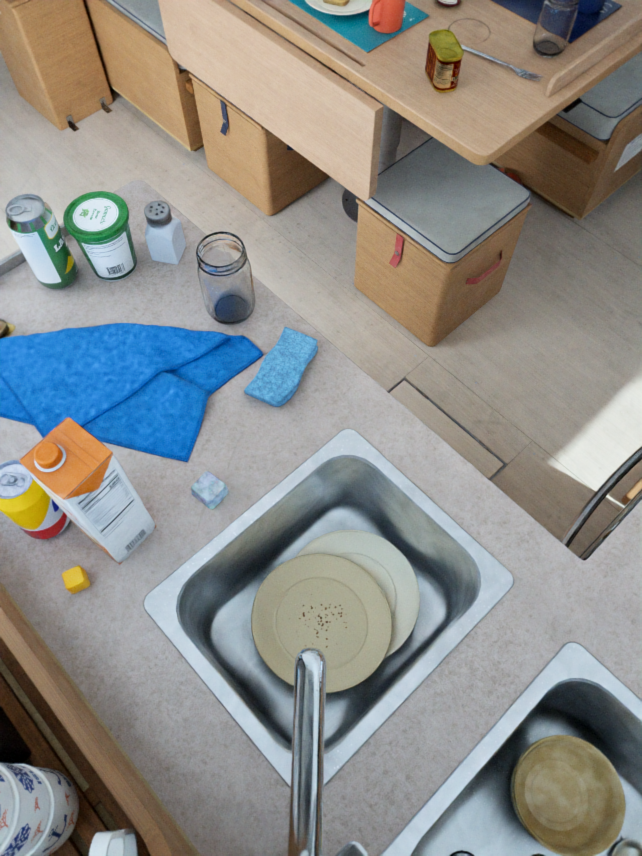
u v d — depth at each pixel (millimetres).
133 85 2503
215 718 808
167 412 995
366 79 1572
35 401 1002
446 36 1515
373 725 801
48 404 999
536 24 1659
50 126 2626
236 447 975
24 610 868
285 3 1709
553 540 909
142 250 1147
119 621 861
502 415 2029
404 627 989
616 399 2054
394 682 884
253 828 755
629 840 869
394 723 805
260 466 961
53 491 704
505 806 895
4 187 2474
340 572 1027
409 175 1912
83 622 861
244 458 967
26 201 998
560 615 863
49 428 981
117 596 876
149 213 1056
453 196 1873
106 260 1065
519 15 1677
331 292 2246
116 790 702
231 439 981
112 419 992
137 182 1222
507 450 1975
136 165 2525
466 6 1701
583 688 847
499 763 916
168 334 1047
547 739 867
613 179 2284
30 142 2585
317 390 1019
